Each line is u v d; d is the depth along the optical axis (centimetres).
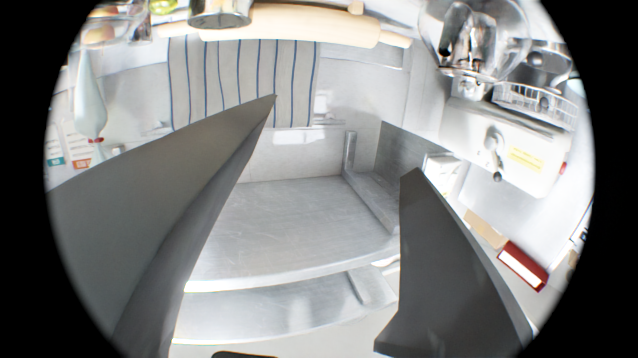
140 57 32.3
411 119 66.2
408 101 62.6
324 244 37.5
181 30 22.0
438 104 67.1
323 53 46.7
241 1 15.5
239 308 50.0
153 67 36.2
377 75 55.5
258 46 37.5
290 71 42.5
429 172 34.3
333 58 48.2
